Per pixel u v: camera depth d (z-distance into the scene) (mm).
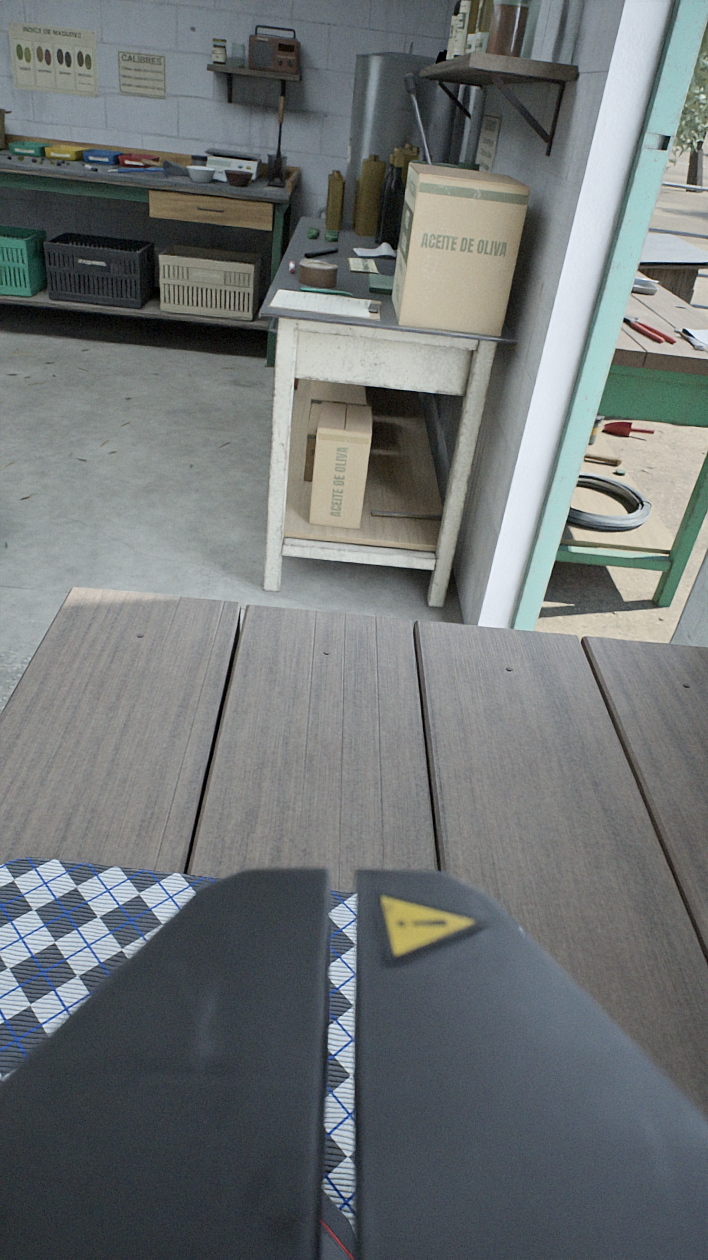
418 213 1863
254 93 4307
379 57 3207
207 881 523
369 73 3269
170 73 4258
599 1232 51
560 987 75
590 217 1657
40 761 601
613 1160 56
